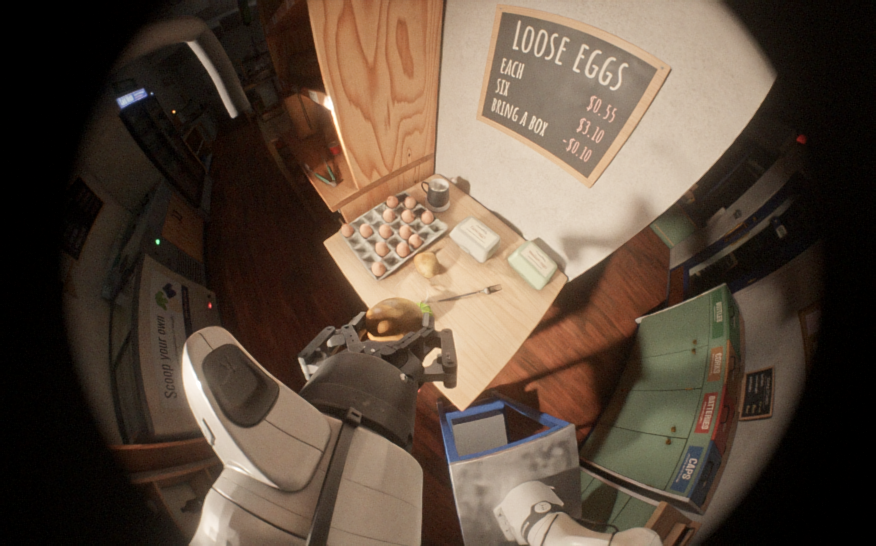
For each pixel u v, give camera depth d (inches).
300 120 29.16
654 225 78.38
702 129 5.26
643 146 10.17
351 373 3.59
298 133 30.76
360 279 23.40
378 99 17.37
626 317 55.11
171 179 34.40
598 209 17.16
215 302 43.21
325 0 6.08
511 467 13.57
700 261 47.63
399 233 25.79
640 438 21.35
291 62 19.49
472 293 23.21
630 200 13.79
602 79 8.88
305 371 5.18
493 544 8.24
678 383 22.39
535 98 14.14
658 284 63.05
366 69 13.77
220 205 67.51
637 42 5.06
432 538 22.23
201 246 49.82
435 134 28.34
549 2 6.77
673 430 15.26
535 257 23.12
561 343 50.67
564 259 24.97
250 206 67.50
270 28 11.71
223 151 95.75
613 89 8.80
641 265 67.10
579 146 14.26
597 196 16.45
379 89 16.47
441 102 23.04
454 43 15.17
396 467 2.03
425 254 23.06
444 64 18.16
